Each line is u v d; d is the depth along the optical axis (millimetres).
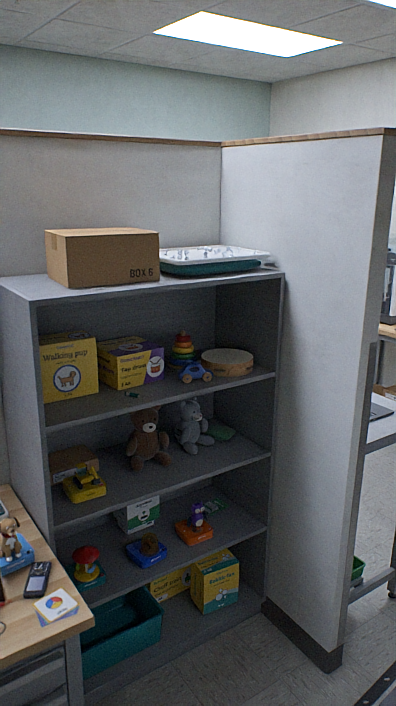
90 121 4209
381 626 2298
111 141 1834
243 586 2377
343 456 1817
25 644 1265
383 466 3601
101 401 1716
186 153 2007
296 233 1831
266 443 2114
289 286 1900
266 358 2031
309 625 2114
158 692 1990
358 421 1774
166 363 2081
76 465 1775
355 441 1793
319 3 2811
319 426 1889
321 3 2810
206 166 2069
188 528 2127
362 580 2327
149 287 1602
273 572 2255
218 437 2177
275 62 4214
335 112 4513
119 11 2977
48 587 1443
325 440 1876
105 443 2116
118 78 4247
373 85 4176
